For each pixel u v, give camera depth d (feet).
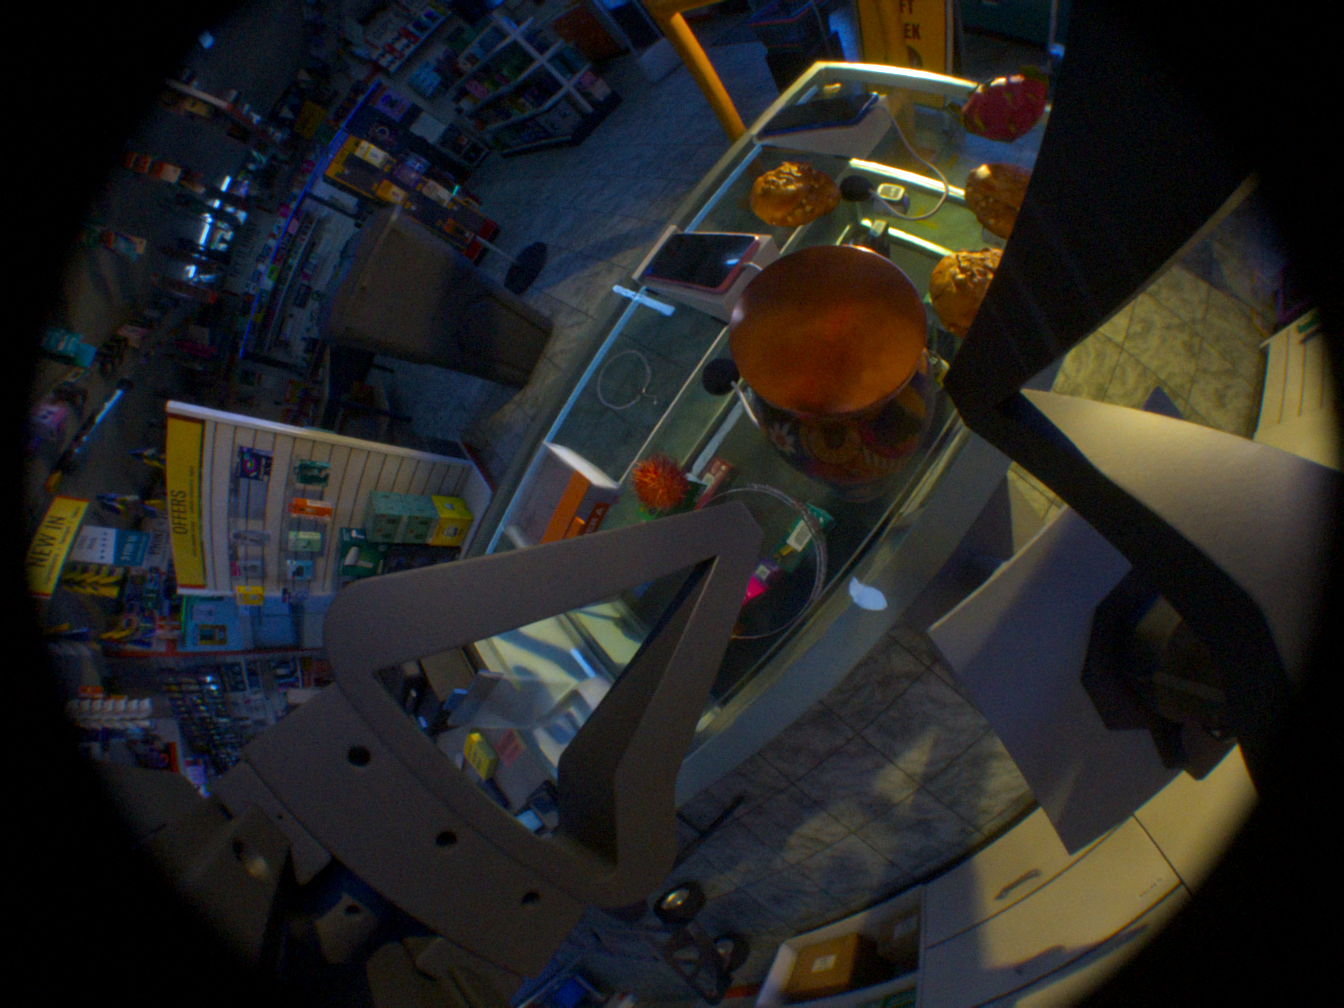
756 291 0.330
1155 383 2.001
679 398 2.192
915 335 0.255
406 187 4.383
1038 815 1.775
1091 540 0.811
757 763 3.773
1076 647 0.780
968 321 0.769
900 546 0.895
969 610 1.015
